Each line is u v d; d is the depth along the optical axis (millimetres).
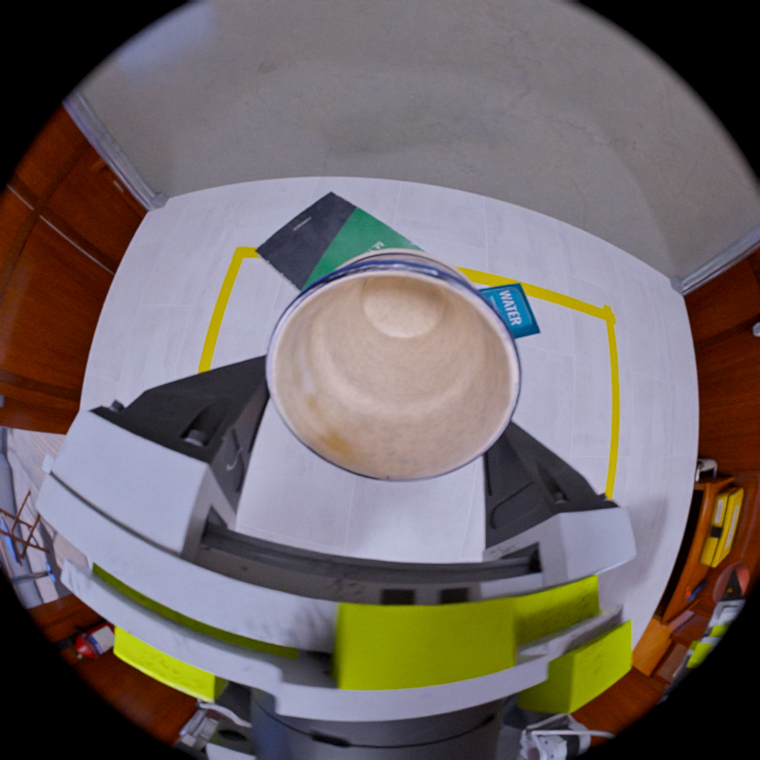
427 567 60
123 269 373
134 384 331
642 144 157
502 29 93
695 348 613
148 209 392
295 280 342
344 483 315
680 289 367
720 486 336
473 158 322
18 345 278
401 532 304
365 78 205
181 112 203
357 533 304
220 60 133
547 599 51
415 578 57
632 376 343
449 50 146
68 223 368
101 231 546
